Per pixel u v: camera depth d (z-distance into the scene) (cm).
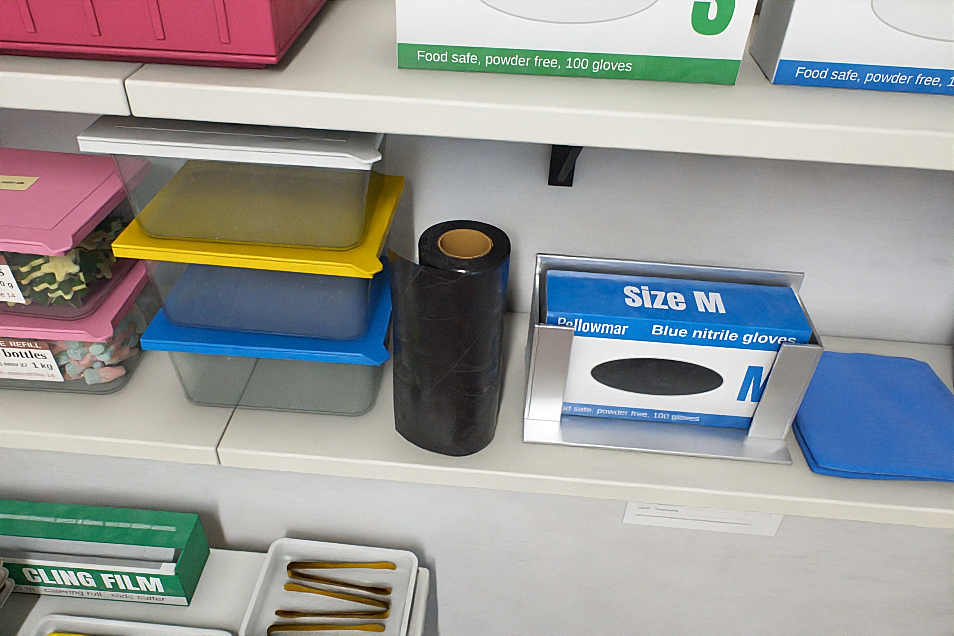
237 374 72.2
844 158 43.9
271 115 45.2
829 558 104.3
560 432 67.0
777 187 70.7
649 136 44.0
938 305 77.3
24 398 68.6
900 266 74.9
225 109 45.2
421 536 108.8
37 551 96.7
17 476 107.9
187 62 46.7
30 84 45.2
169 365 72.9
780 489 63.2
